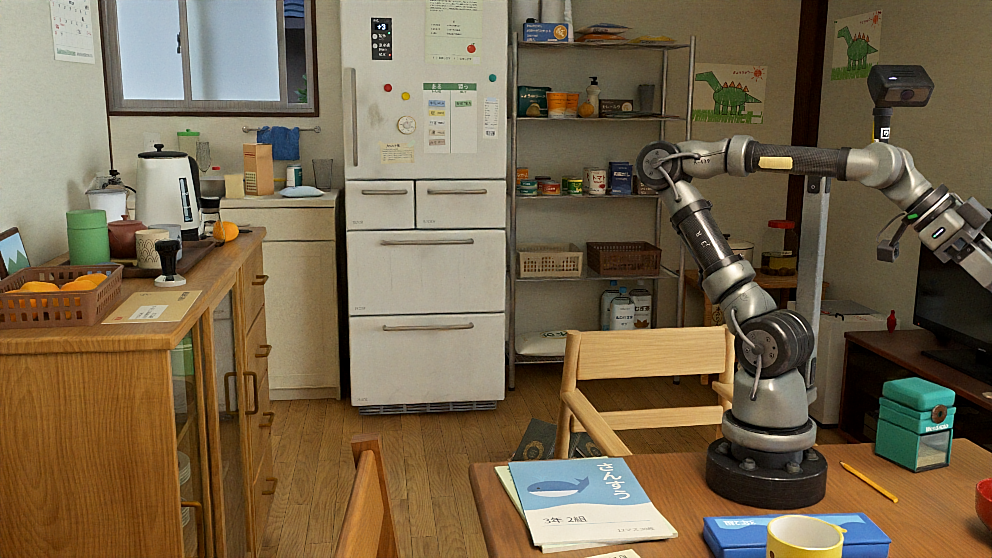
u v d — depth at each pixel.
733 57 4.145
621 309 3.954
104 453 1.372
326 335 3.673
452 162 3.351
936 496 1.265
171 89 3.949
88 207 2.262
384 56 3.236
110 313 1.469
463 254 3.427
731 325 1.258
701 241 1.292
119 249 1.927
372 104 3.265
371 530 1.003
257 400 2.151
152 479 1.391
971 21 3.099
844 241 3.971
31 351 1.316
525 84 4.031
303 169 3.963
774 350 1.211
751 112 4.207
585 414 1.659
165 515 1.405
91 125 2.300
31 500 1.370
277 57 3.964
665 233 4.268
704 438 3.358
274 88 3.989
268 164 3.697
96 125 2.342
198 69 3.927
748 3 4.105
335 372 3.710
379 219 3.354
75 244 1.744
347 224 3.342
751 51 4.152
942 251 1.142
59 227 2.052
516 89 3.638
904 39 3.491
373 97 3.261
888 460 1.386
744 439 1.237
